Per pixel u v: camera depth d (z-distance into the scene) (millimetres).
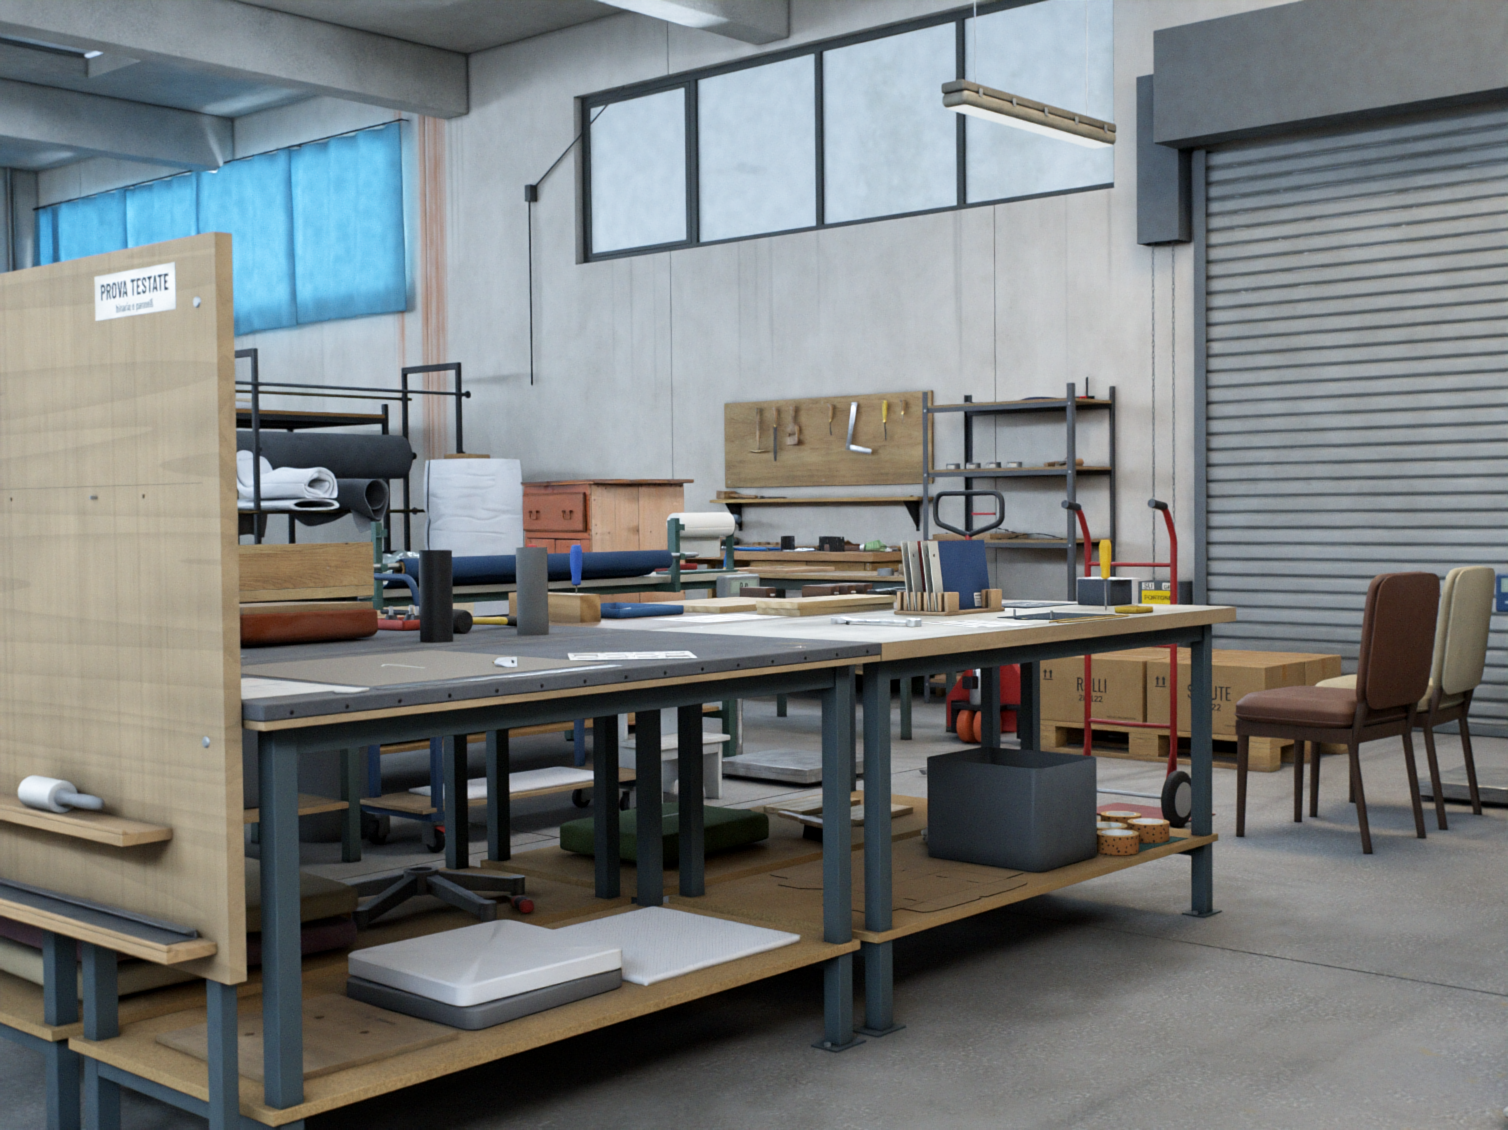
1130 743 8067
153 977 3432
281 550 5609
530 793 6313
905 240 11035
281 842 2766
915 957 4556
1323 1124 3300
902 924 3963
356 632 3988
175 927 2754
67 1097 3254
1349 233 9130
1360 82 8689
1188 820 6454
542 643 3871
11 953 3536
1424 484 8908
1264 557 9481
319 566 5714
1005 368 10583
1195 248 9657
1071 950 4613
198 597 2726
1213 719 7810
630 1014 3319
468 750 8611
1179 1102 3430
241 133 15756
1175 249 9831
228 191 15694
